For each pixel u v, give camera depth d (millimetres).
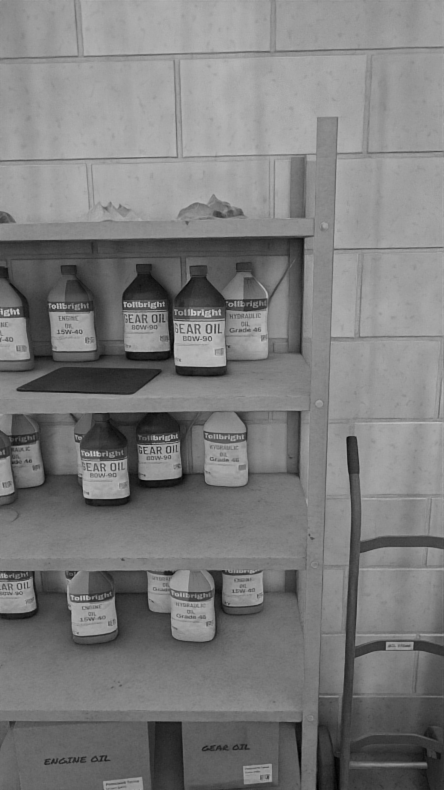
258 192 1407
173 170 1398
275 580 1685
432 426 1553
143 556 1170
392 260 1442
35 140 1387
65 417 1568
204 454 1587
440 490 1601
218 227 995
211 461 1488
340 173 1392
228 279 1463
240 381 1190
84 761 1482
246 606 1576
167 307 1401
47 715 1272
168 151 1387
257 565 1164
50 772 1483
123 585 1700
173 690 1319
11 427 1468
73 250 1452
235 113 1362
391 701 1787
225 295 1362
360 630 1723
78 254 1458
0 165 1407
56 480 1559
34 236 1006
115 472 1372
